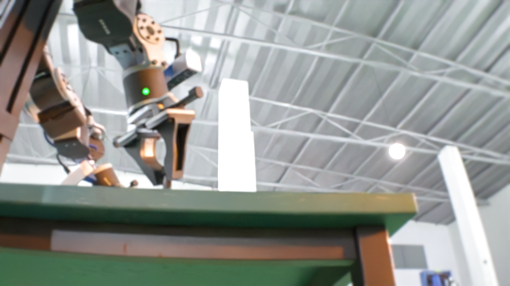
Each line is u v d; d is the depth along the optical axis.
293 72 10.915
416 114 11.707
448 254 16.945
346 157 13.989
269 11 9.161
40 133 14.034
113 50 0.492
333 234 0.454
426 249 16.892
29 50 0.444
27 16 0.440
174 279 0.659
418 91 10.902
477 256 9.790
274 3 9.126
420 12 8.746
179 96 12.260
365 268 0.424
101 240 0.444
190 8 9.502
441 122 11.724
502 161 12.418
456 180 11.097
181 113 0.483
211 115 12.843
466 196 10.757
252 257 0.438
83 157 0.788
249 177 8.176
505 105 10.807
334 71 10.707
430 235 17.339
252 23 9.696
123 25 0.453
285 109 12.213
